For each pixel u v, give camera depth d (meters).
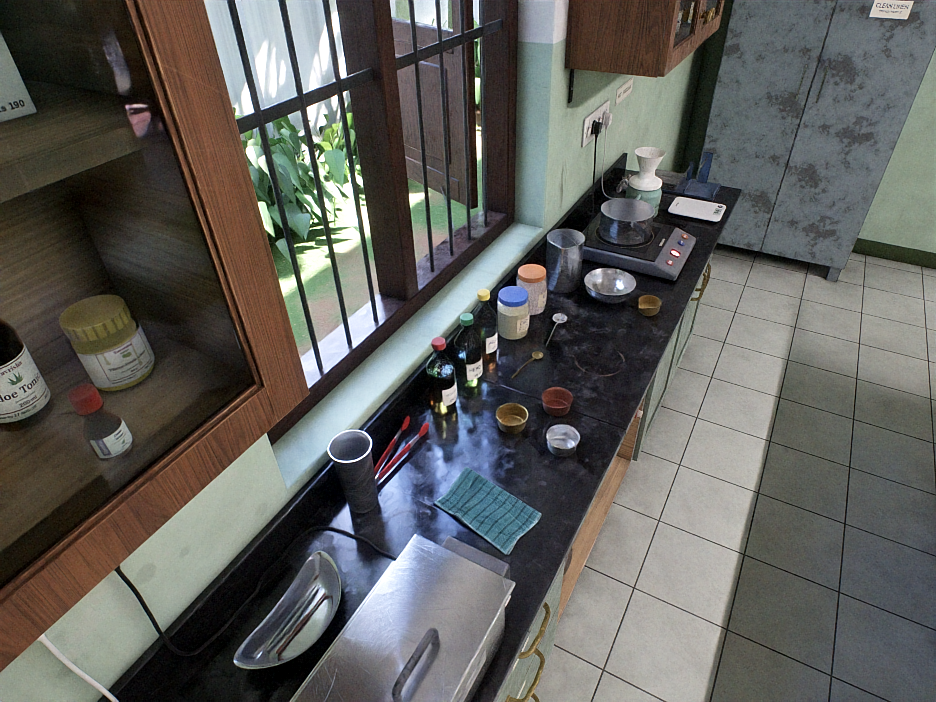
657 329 1.645
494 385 1.482
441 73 1.383
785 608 1.874
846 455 2.359
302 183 3.916
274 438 1.202
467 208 1.696
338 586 1.025
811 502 2.188
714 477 2.294
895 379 2.702
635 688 1.703
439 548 0.926
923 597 1.885
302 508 1.147
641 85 2.451
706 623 1.845
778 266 3.507
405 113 1.973
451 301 1.604
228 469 0.961
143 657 0.901
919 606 1.862
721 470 2.320
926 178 3.211
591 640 1.816
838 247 3.215
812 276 3.411
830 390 2.658
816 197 3.129
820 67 2.800
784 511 2.161
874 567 1.974
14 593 0.399
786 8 2.736
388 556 1.110
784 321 3.076
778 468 2.319
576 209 2.108
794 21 2.749
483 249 1.812
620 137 2.399
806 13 2.709
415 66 1.290
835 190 3.065
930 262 3.430
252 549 1.048
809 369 2.774
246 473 1.002
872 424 2.487
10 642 0.406
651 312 1.671
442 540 1.136
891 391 2.641
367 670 0.783
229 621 1.015
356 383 1.352
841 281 3.362
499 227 1.869
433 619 0.836
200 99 0.415
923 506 2.157
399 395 1.359
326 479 1.192
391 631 0.824
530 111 1.717
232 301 0.500
